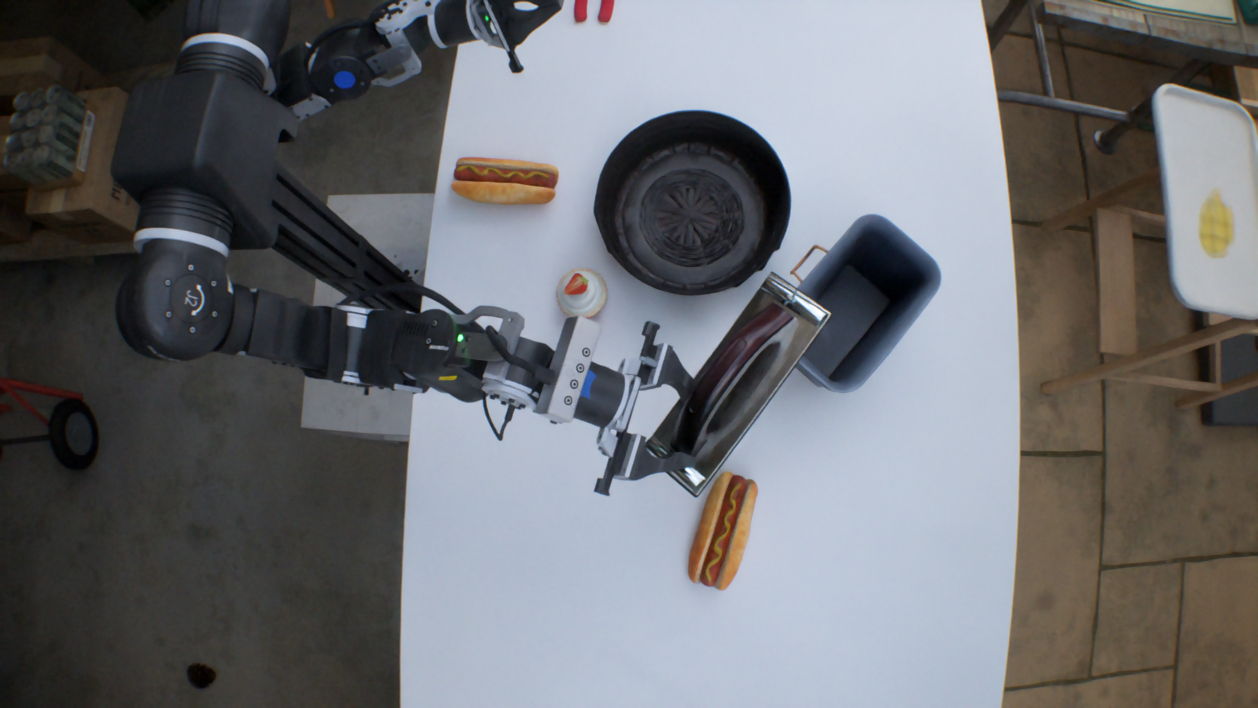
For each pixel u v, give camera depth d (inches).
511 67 33.66
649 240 40.27
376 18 31.16
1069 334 69.20
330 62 31.01
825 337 39.82
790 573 38.00
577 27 43.40
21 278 73.17
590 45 43.16
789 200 37.80
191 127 21.78
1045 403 68.13
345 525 67.76
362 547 67.39
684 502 38.74
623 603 37.95
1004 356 39.56
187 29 23.84
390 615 66.29
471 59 43.23
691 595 37.94
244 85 23.63
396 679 65.25
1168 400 67.73
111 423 69.87
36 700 64.67
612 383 27.70
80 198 58.13
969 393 39.28
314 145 74.28
